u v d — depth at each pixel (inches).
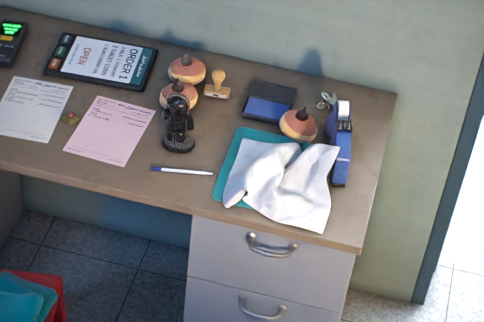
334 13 107.45
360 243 96.26
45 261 130.46
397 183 119.51
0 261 129.83
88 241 133.33
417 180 118.58
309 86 111.15
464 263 136.26
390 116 108.93
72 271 129.73
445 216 120.94
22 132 102.49
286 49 111.55
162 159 101.62
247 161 101.69
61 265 130.24
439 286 133.18
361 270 129.40
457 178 117.10
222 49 113.44
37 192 133.85
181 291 129.05
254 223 97.04
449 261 136.28
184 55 108.18
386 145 116.49
